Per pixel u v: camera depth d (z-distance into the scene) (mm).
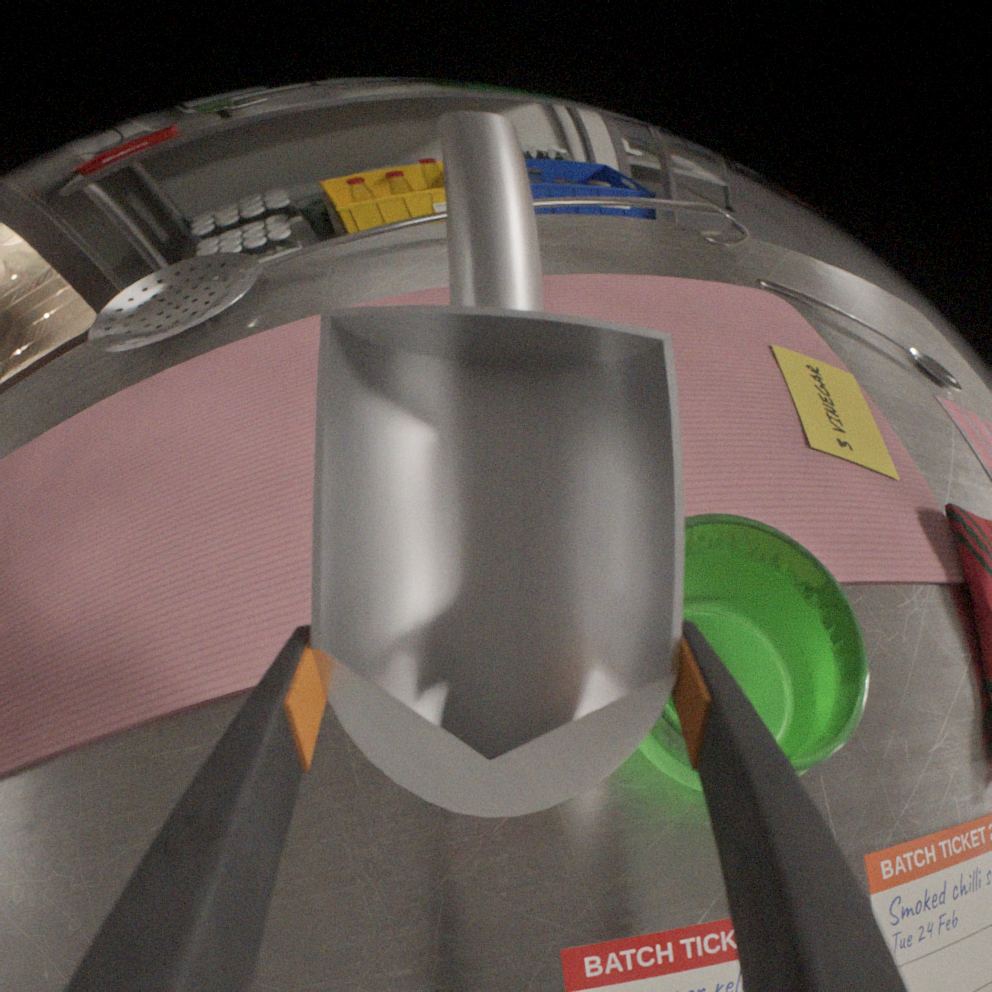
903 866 198
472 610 163
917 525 195
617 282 235
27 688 287
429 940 240
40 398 324
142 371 302
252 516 266
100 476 292
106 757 277
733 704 109
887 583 203
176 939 91
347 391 125
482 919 236
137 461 286
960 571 188
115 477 289
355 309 107
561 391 134
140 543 279
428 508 151
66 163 485
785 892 82
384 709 152
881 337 193
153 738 272
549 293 243
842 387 202
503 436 145
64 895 277
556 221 251
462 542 156
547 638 161
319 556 130
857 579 204
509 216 89
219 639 264
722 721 107
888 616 204
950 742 194
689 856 221
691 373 225
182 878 98
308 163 974
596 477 138
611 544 141
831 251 915
